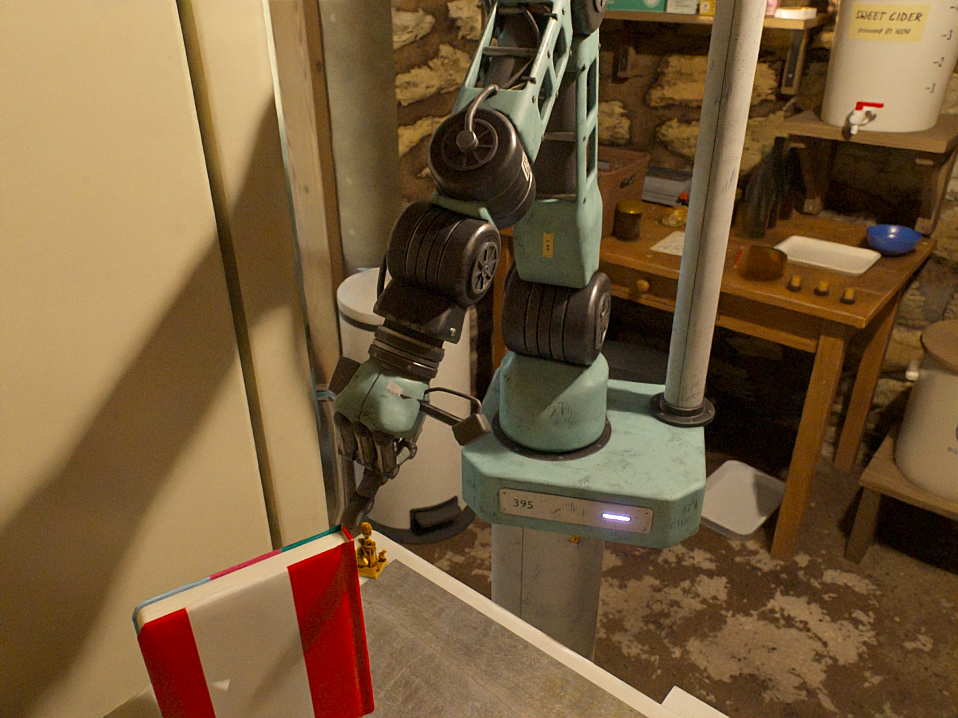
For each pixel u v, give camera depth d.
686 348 1.015
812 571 2.074
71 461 0.720
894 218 2.234
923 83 1.806
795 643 1.864
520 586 1.123
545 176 0.834
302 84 2.194
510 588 1.140
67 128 0.631
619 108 2.644
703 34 2.369
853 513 2.283
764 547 2.155
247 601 0.581
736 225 2.241
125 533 0.790
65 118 0.627
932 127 1.903
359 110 2.158
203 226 0.752
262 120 0.767
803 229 2.206
